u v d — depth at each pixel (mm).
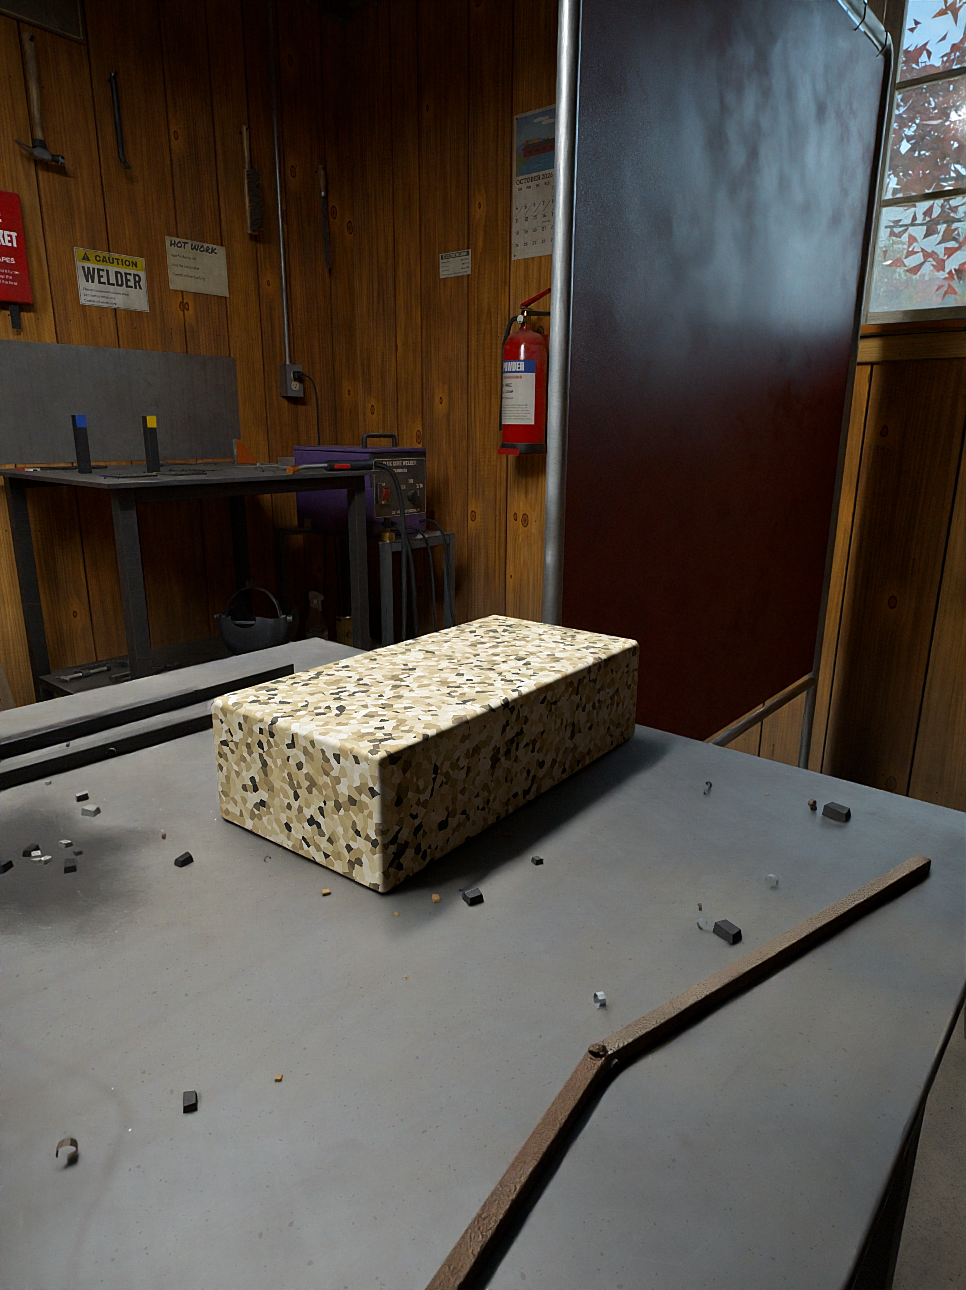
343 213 3130
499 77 2621
